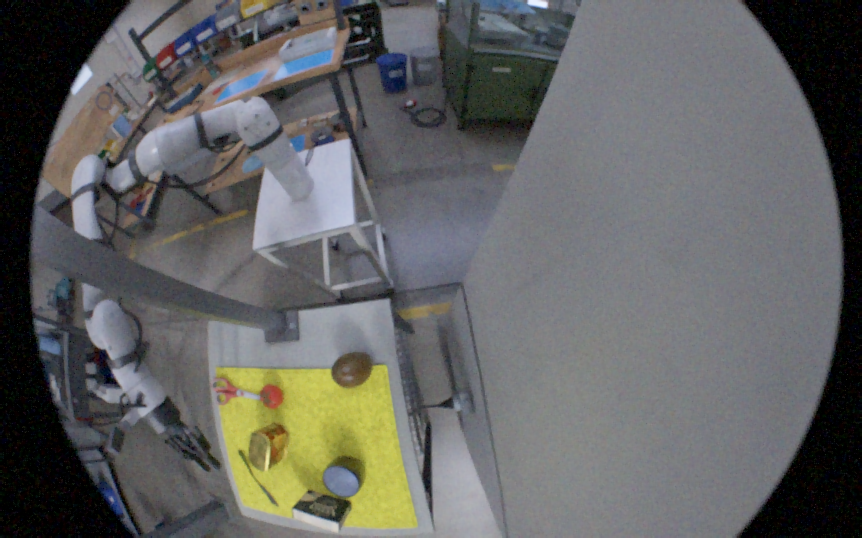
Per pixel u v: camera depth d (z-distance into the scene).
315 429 0.419
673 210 0.054
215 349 0.464
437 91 2.010
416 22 2.931
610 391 0.092
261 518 0.307
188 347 1.147
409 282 1.366
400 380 0.471
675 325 0.057
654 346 0.067
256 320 0.383
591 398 0.107
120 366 0.147
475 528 0.869
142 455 0.690
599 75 0.065
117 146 0.834
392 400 0.456
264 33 1.575
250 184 1.609
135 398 0.154
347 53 1.131
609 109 0.068
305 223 0.614
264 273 1.359
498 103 1.556
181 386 1.039
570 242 0.120
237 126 0.348
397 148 1.713
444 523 0.885
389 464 0.402
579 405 0.119
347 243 1.439
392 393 0.461
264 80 0.770
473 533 0.854
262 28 1.519
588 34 0.059
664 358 0.061
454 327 0.758
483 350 0.379
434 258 1.418
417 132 1.780
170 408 0.208
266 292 1.318
